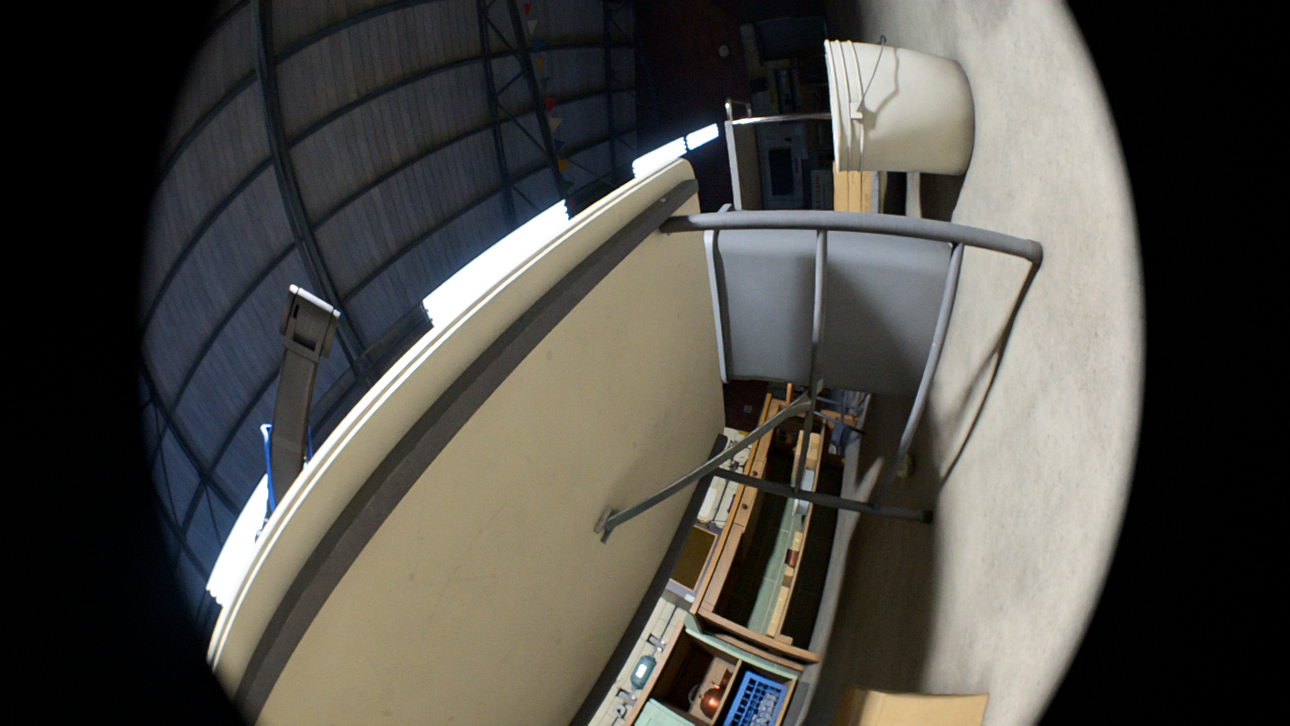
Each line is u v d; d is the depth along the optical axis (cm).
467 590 27.1
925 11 36.5
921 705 12.5
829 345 80.1
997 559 17.5
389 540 19.9
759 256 79.7
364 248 393.5
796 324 83.3
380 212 404.0
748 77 739.8
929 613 32.5
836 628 102.7
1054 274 12.5
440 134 461.7
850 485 184.3
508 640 31.7
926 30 40.5
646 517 60.9
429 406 24.1
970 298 42.2
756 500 207.5
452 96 451.4
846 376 81.3
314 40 165.4
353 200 344.3
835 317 75.1
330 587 12.0
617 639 56.4
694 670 165.0
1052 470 10.1
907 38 57.1
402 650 18.8
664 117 956.0
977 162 32.8
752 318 90.8
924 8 36.4
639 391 53.9
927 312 57.6
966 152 35.2
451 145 492.8
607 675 51.4
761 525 236.5
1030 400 18.0
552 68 634.7
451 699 22.7
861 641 65.1
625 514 48.5
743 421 1150.9
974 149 33.0
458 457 26.9
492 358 27.0
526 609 34.7
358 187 349.6
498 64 508.4
